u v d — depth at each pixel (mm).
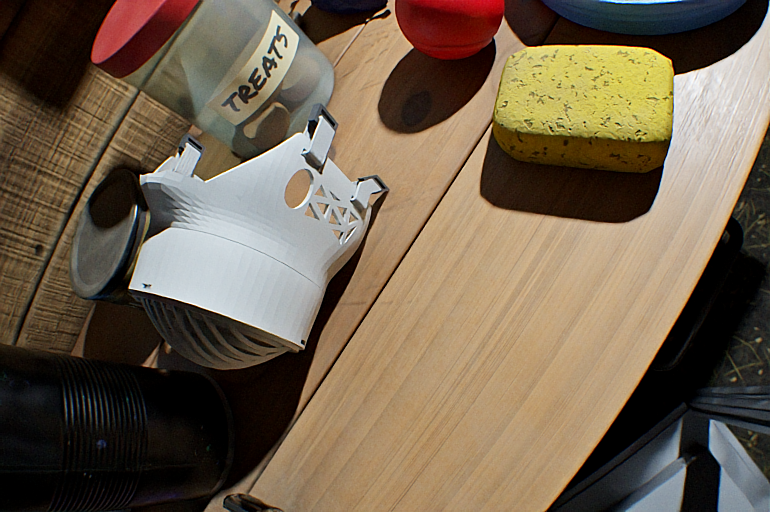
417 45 258
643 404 894
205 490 266
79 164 362
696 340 873
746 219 877
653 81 181
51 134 328
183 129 429
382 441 233
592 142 193
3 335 368
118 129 379
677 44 212
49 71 301
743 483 633
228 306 190
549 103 204
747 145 181
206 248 191
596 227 211
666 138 177
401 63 307
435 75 289
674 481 628
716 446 681
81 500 186
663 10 192
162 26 210
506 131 216
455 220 251
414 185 271
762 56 185
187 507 288
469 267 239
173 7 206
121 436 207
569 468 185
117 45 216
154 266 196
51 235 370
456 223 250
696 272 181
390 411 236
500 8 237
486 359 220
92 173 382
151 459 221
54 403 180
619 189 210
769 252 832
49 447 169
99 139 366
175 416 246
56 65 303
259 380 287
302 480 250
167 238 198
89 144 361
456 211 252
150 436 224
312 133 215
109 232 297
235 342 207
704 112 196
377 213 278
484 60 273
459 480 208
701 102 198
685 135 199
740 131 184
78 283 300
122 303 309
